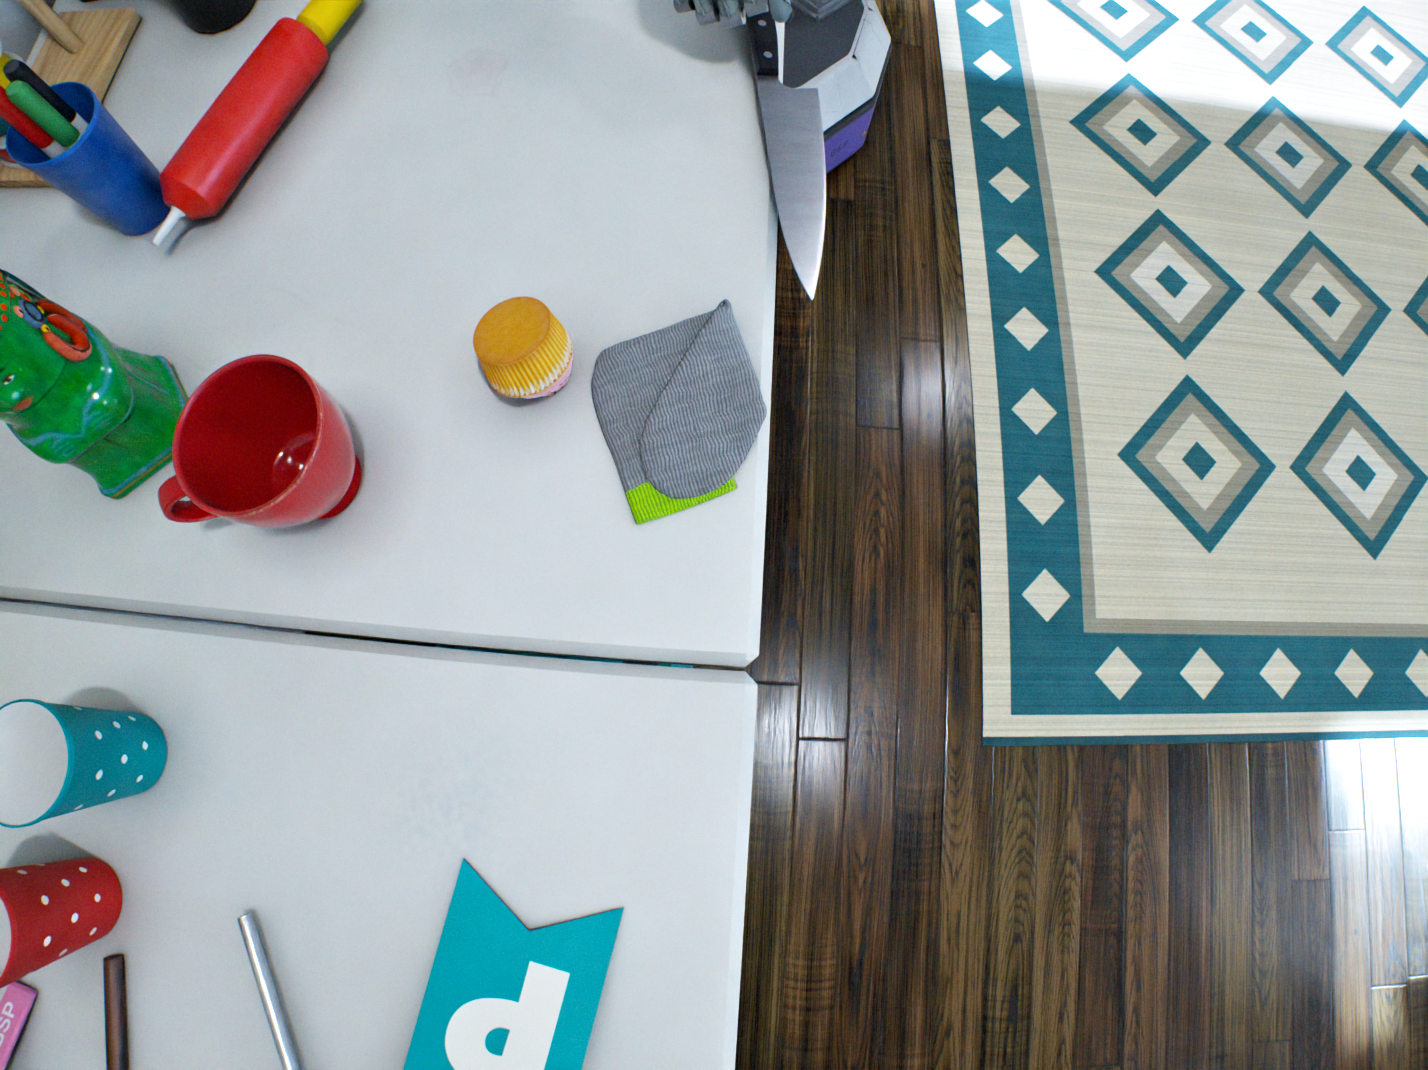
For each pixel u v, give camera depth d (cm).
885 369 129.9
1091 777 113.8
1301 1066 102.2
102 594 45.5
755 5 48.8
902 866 110.6
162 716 43.7
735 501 47.4
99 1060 38.5
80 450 41.2
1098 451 126.5
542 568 46.3
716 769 43.6
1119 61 148.7
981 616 119.7
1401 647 118.4
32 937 33.5
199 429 40.1
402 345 49.9
